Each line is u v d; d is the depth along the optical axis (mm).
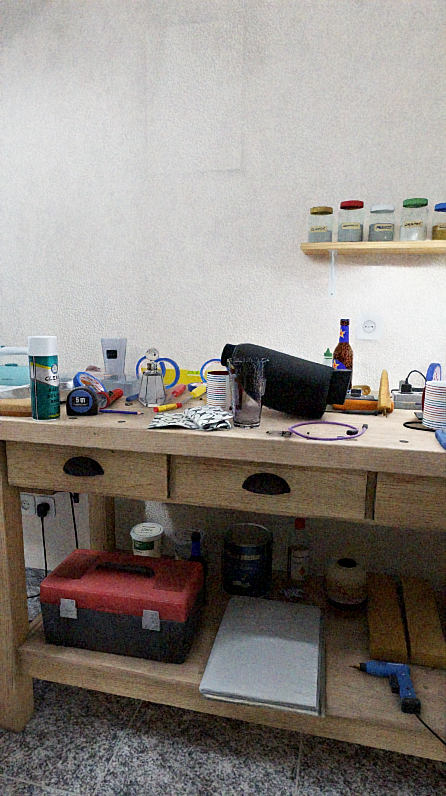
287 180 1552
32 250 1795
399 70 1430
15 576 1284
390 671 1210
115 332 1776
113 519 1839
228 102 1553
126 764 1255
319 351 1621
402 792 1191
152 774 1229
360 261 1544
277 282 1614
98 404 1192
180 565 1385
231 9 1504
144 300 1730
